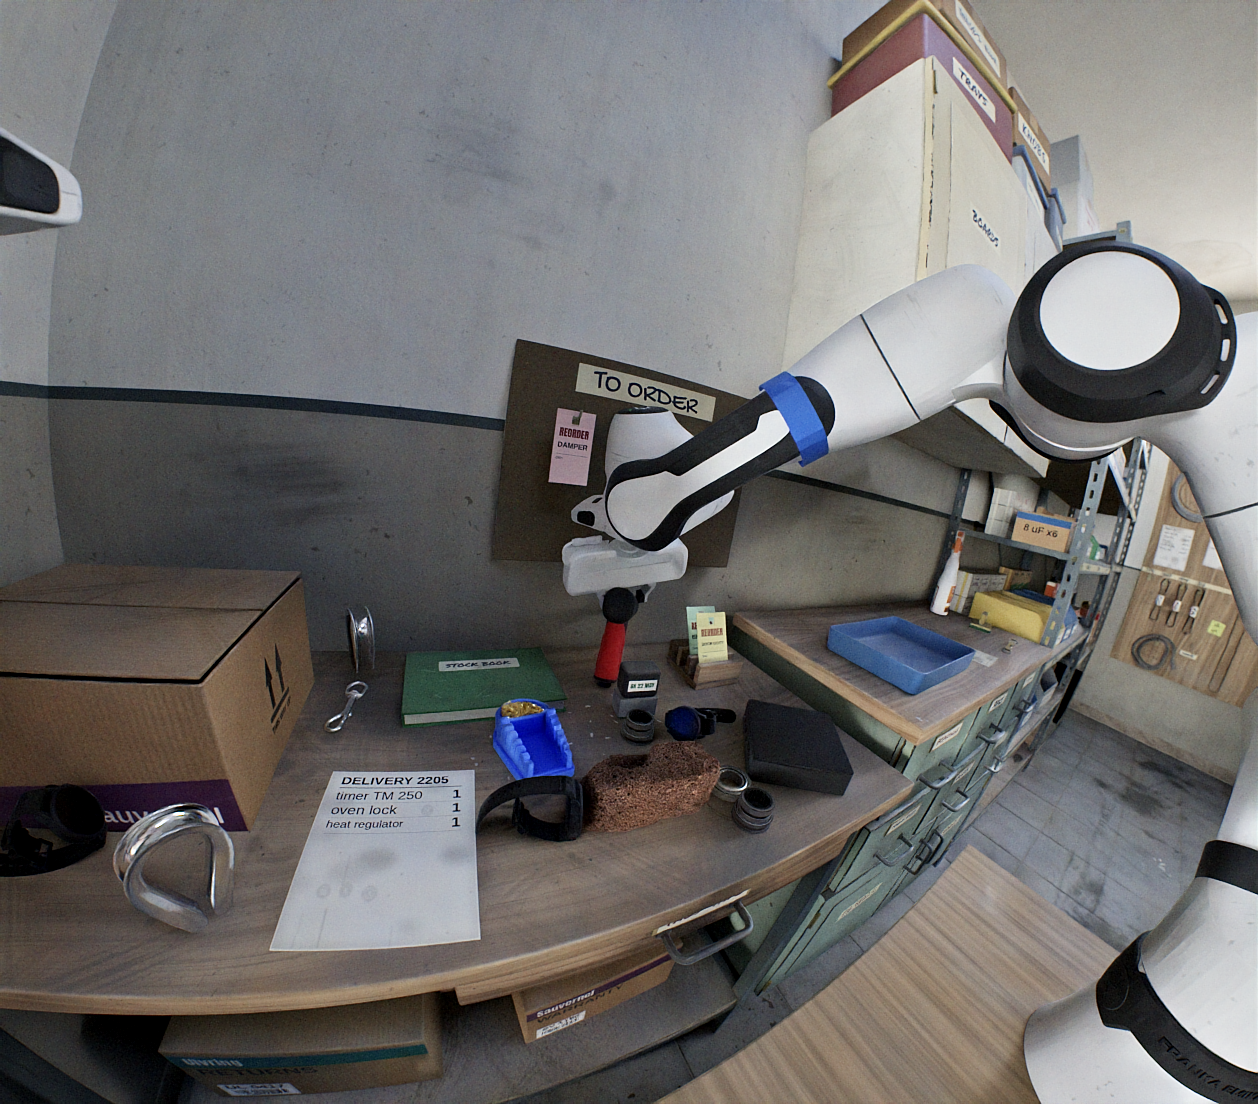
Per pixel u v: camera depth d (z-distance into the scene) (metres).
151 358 0.332
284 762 0.311
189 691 0.194
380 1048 0.304
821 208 0.618
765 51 0.530
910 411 0.278
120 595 0.248
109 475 0.337
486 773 0.376
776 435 0.305
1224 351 0.106
